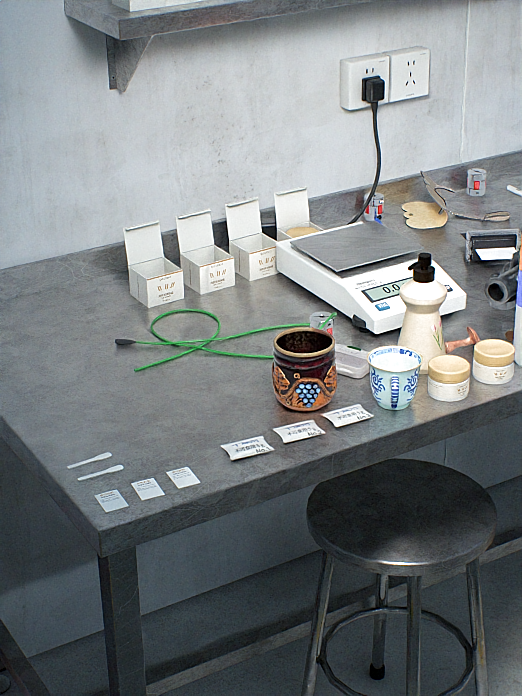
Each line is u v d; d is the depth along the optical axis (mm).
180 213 2324
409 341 1910
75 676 2482
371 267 2116
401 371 1791
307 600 2671
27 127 2116
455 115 2558
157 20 1939
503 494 2999
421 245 2157
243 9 2004
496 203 2535
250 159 2356
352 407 1838
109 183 2230
